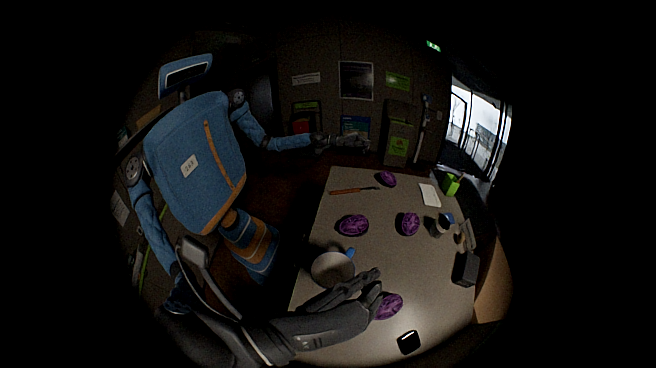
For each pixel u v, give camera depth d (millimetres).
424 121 1535
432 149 1918
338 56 1178
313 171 1965
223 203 330
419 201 483
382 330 142
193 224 208
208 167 260
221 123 271
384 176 560
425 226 388
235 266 859
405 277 267
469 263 162
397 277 273
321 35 823
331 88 1650
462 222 353
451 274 206
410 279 257
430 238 347
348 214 460
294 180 1823
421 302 180
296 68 1398
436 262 270
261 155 2521
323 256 259
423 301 179
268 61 1213
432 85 1051
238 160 417
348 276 246
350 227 386
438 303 144
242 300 590
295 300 239
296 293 257
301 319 59
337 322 62
